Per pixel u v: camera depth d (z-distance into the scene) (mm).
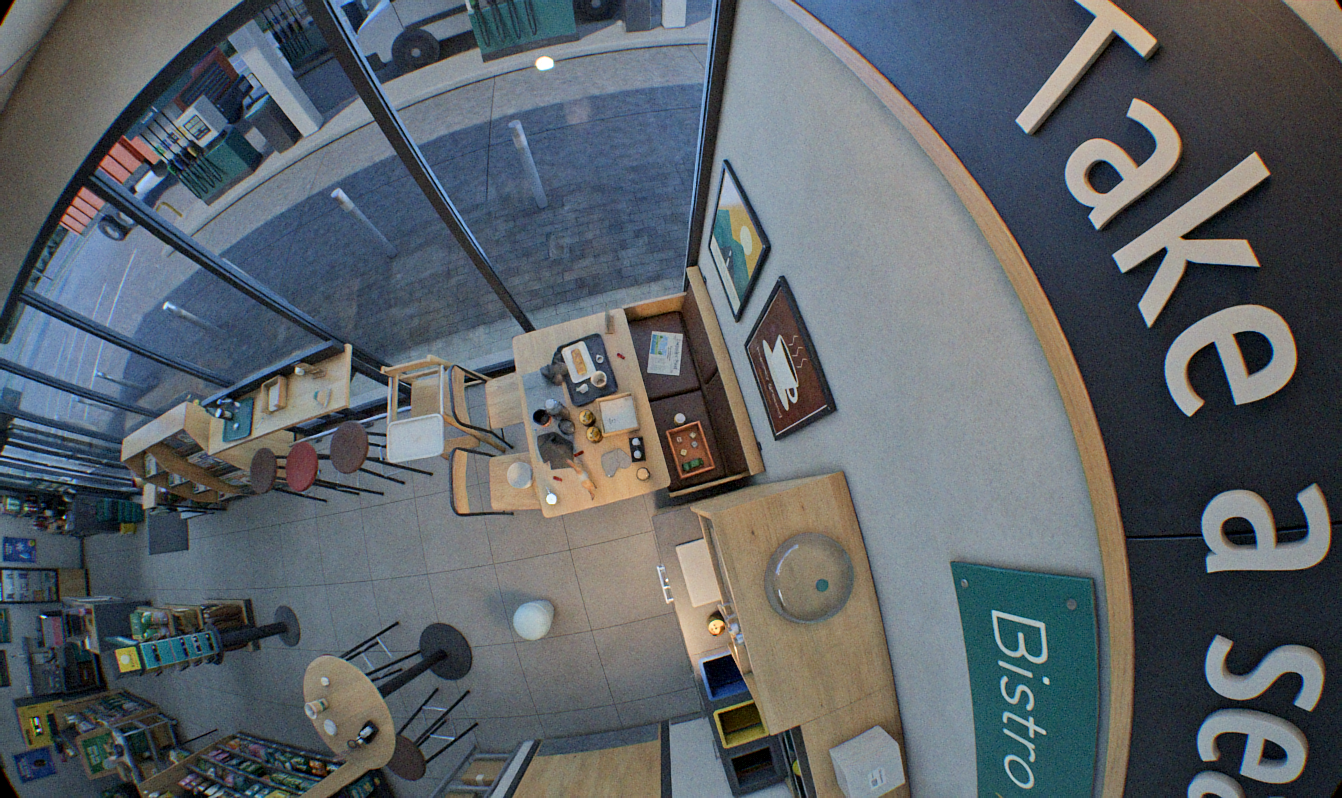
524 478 1996
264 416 1472
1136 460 217
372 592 2162
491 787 1402
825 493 943
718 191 1319
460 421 1803
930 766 594
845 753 690
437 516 2379
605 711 2051
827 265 809
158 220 497
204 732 1293
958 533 548
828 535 911
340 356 1597
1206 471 137
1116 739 166
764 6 616
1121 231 193
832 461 1024
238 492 2029
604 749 1786
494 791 1351
